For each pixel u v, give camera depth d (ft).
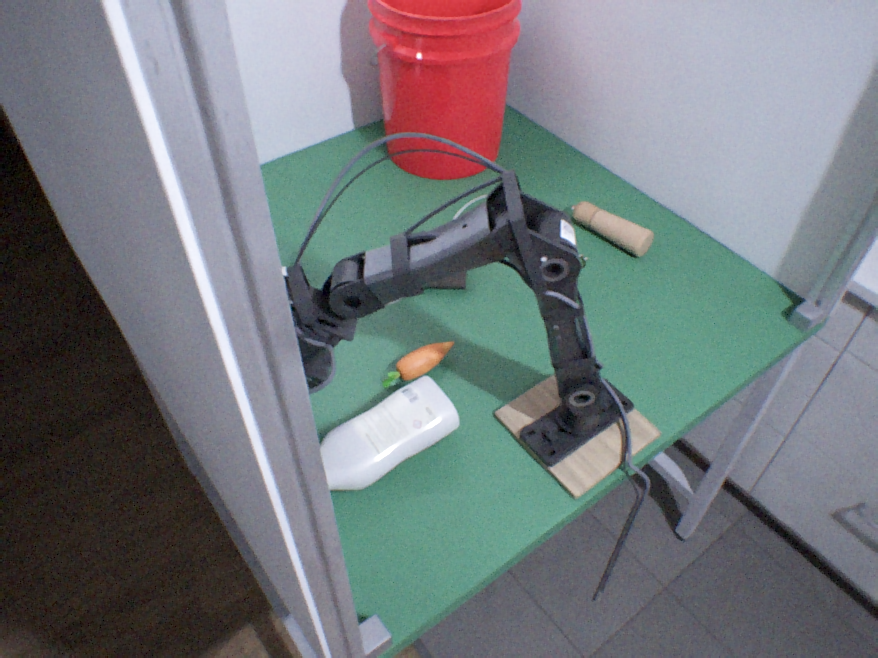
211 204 1.091
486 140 5.073
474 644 5.832
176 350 1.963
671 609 6.042
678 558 6.352
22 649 5.761
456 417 3.508
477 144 5.038
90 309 8.384
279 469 1.644
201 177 1.052
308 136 5.424
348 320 3.116
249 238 1.179
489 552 3.254
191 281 1.205
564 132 5.517
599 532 6.519
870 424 5.039
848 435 5.238
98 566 6.248
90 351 7.941
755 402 4.926
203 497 6.721
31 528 6.485
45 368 7.768
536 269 2.710
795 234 4.250
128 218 1.528
